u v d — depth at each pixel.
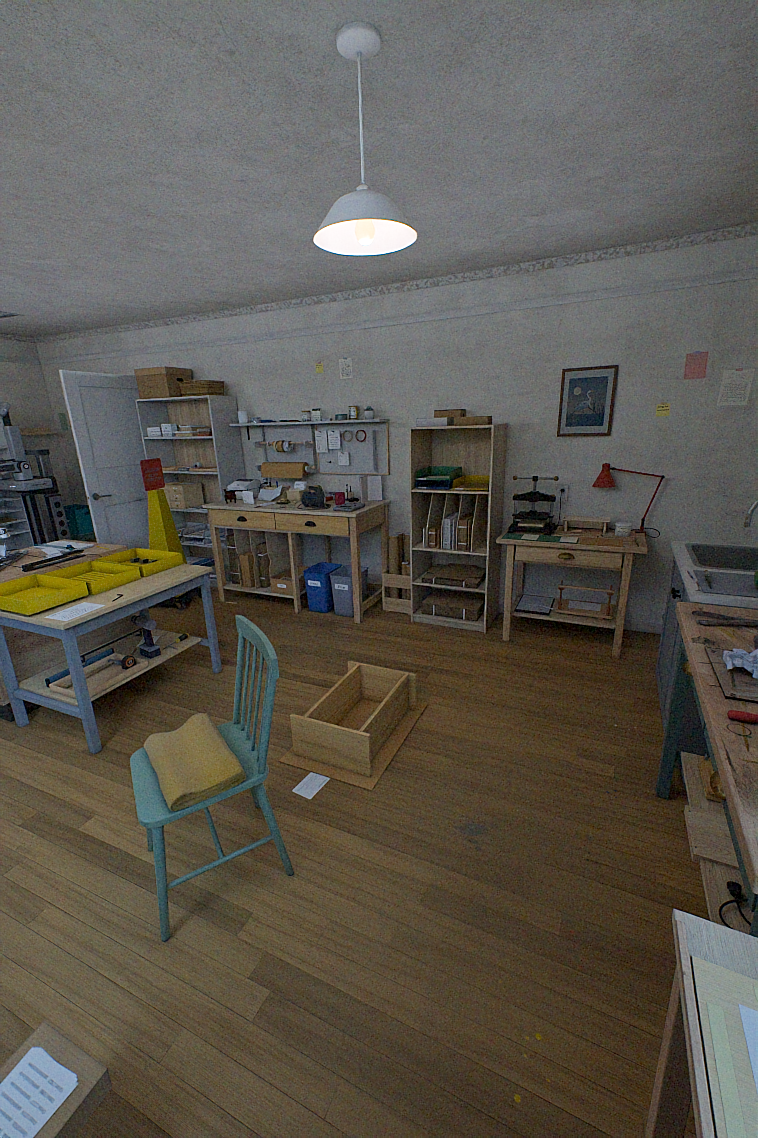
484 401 3.658
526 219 2.543
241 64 1.384
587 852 1.856
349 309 3.890
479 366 3.603
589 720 2.634
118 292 3.674
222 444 4.475
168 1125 1.192
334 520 3.757
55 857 1.922
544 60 1.414
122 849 1.943
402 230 1.476
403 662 3.314
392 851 1.885
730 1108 0.581
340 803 2.125
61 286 3.487
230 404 4.516
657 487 3.266
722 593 1.906
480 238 2.786
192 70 1.403
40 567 2.884
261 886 1.766
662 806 2.059
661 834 1.926
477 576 3.758
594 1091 1.223
